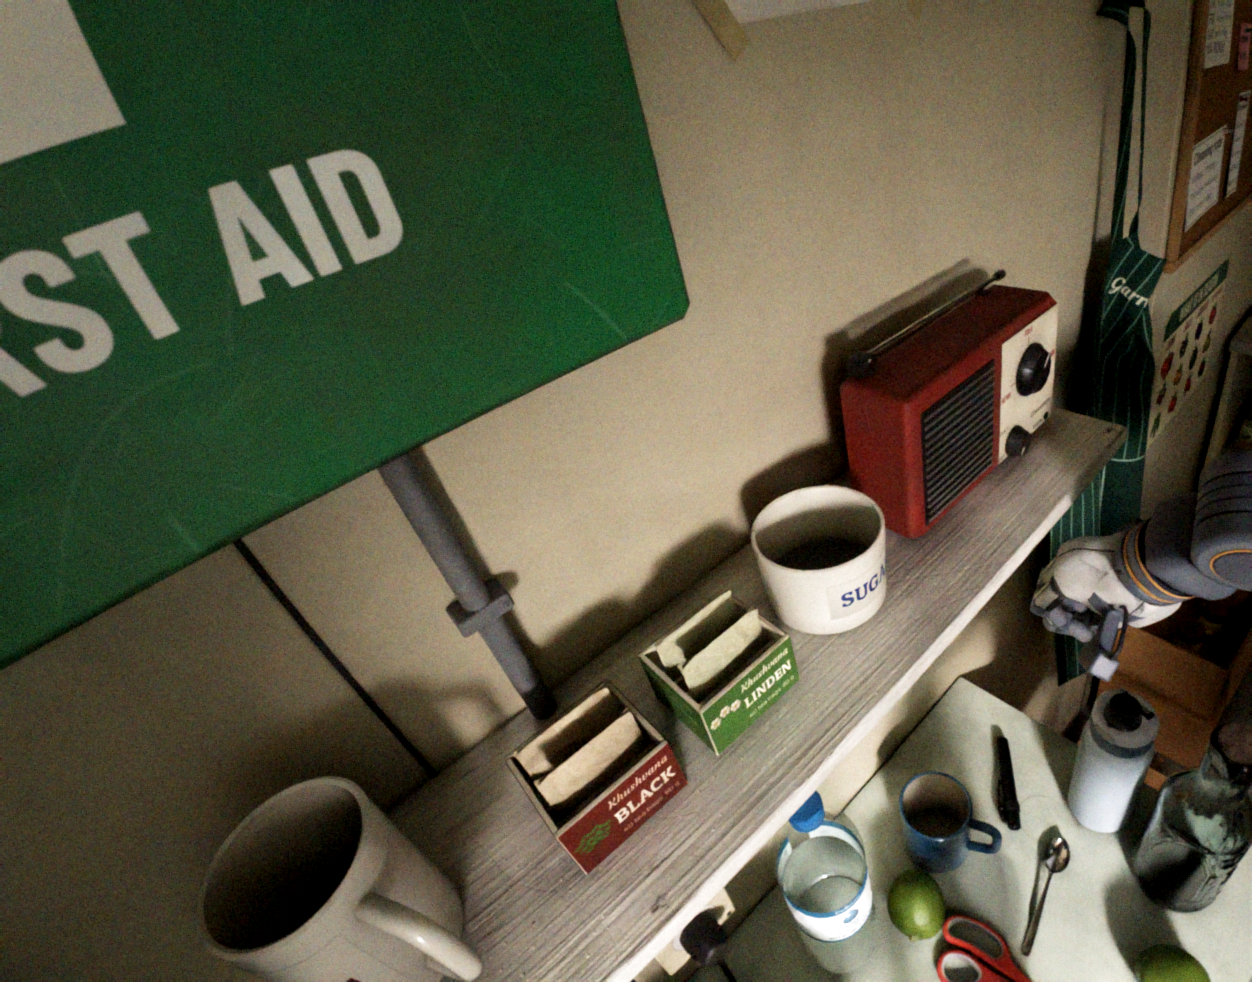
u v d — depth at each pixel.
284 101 0.145
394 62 0.159
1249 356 1.721
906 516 0.448
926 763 0.828
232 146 0.141
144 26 0.121
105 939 0.260
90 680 0.237
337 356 0.172
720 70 0.361
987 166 0.582
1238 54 0.982
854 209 0.475
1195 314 1.283
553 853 0.318
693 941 0.528
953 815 0.758
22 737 0.222
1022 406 0.510
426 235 0.179
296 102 0.147
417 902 0.259
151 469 0.148
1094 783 0.659
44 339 0.126
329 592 0.300
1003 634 1.023
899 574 0.446
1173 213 0.983
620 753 0.320
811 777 0.333
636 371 0.387
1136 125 0.796
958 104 0.524
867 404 0.418
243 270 0.150
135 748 0.255
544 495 0.369
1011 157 0.606
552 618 0.399
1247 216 1.390
